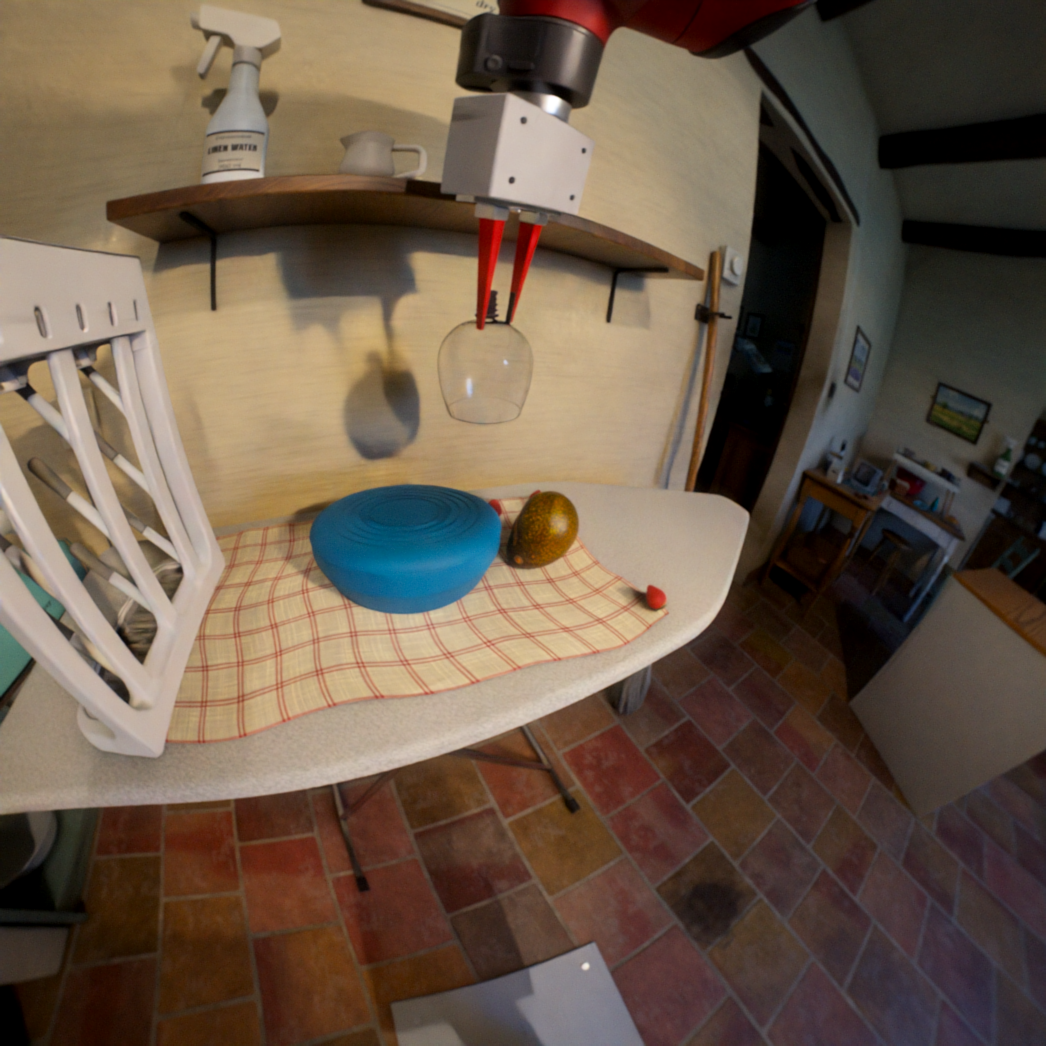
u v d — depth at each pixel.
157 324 0.300
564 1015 0.313
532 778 0.916
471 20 0.097
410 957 0.423
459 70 0.130
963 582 0.631
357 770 0.202
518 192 0.198
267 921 0.407
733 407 2.905
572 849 0.722
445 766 0.925
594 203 0.478
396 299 0.450
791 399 1.417
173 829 0.507
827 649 1.378
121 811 0.467
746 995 0.288
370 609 0.320
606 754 0.995
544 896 0.601
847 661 1.291
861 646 1.373
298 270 0.367
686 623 0.352
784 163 0.674
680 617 0.360
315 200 0.254
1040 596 1.392
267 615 0.298
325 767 0.193
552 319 0.571
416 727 0.233
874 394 1.823
